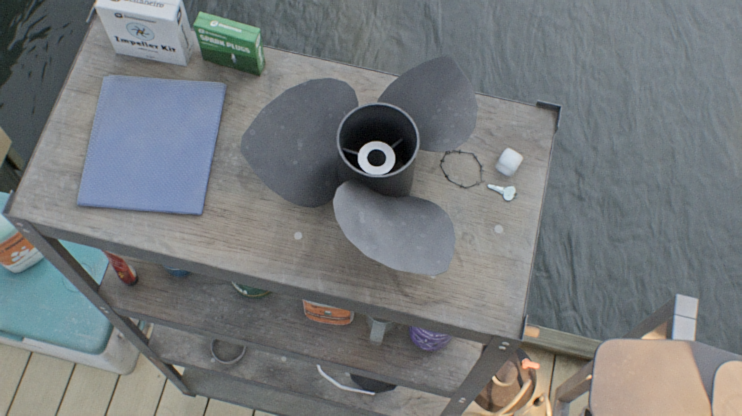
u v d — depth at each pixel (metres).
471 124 1.033
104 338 1.979
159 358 1.843
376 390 1.745
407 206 1.051
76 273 1.278
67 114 1.146
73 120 1.143
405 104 1.102
